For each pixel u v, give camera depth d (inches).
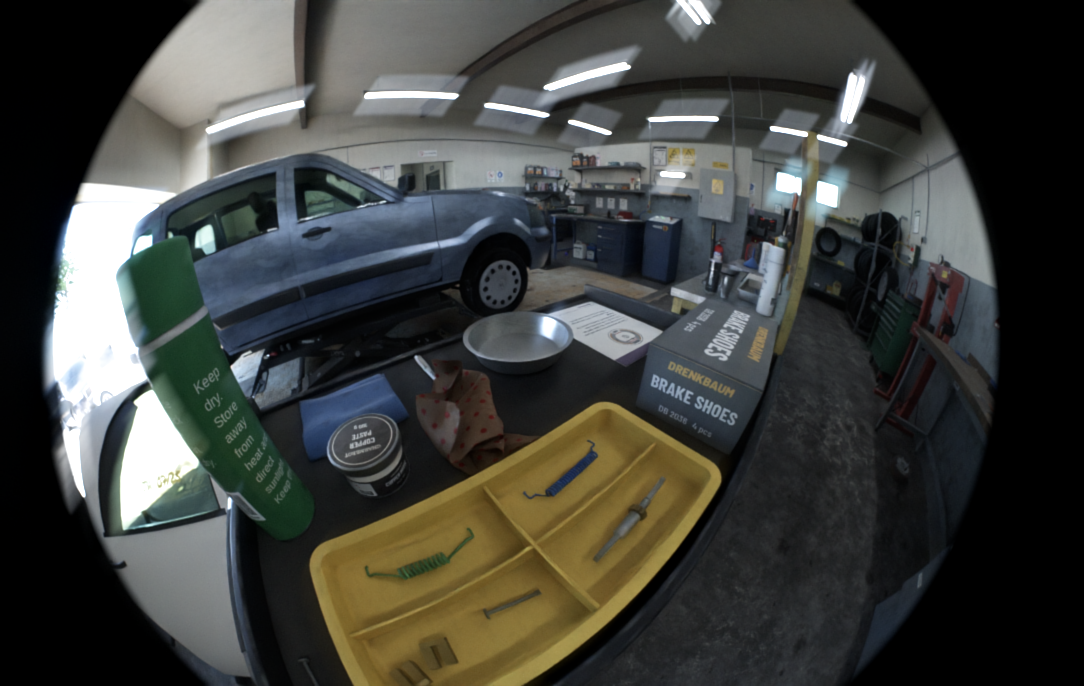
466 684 3.08
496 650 4.04
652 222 145.81
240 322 43.77
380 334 76.92
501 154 231.22
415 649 3.78
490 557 6.55
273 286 48.01
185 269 3.07
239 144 93.13
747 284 42.65
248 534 4.95
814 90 50.07
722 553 30.54
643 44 77.73
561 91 155.98
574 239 211.76
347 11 37.73
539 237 93.96
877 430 38.32
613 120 220.68
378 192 59.02
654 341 10.80
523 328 17.96
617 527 6.85
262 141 104.95
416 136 178.92
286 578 4.53
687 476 8.36
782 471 41.22
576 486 8.77
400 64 92.69
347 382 14.19
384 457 7.69
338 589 4.65
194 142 50.19
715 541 32.91
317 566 4.64
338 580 4.99
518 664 3.66
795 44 30.64
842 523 24.16
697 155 119.03
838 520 25.27
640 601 5.04
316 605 4.15
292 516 5.85
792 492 35.87
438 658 3.66
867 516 21.41
